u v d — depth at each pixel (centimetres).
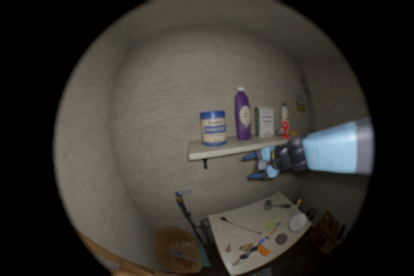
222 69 47.0
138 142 48.2
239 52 44.0
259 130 50.3
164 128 50.1
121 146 45.3
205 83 48.0
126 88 35.8
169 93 45.5
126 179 51.0
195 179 61.3
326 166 8.6
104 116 29.6
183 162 57.1
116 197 35.2
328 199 33.1
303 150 18.0
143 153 50.5
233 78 49.8
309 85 60.5
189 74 44.6
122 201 40.9
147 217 63.0
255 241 34.4
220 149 38.4
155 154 52.4
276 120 62.7
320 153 10.6
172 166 56.3
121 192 44.3
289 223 34.4
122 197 43.1
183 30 26.3
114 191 35.4
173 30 22.9
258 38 37.6
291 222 35.3
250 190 73.8
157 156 52.9
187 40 34.0
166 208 63.4
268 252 20.8
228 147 39.8
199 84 47.5
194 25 24.3
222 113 39.8
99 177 21.9
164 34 23.1
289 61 49.5
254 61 47.7
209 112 38.4
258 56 46.4
